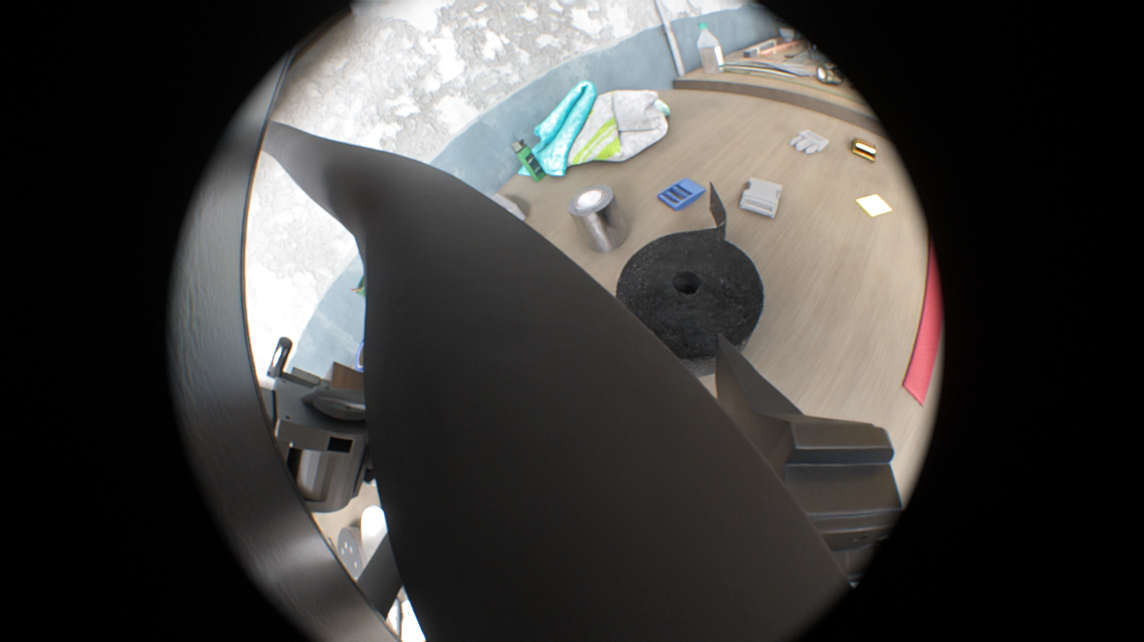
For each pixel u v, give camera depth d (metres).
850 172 0.121
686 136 0.258
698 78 0.369
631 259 0.172
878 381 0.079
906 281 0.075
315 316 0.375
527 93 0.341
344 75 0.170
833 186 0.131
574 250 0.259
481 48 0.246
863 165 0.110
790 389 0.116
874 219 0.100
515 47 0.266
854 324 0.100
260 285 0.267
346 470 0.109
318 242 0.310
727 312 0.124
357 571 0.195
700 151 0.234
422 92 0.259
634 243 0.225
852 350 0.097
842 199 0.124
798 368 0.118
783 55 0.274
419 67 0.226
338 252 0.344
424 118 0.292
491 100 0.324
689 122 0.270
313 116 0.184
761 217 0.167
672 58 0.375
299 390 0.112
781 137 0.181
